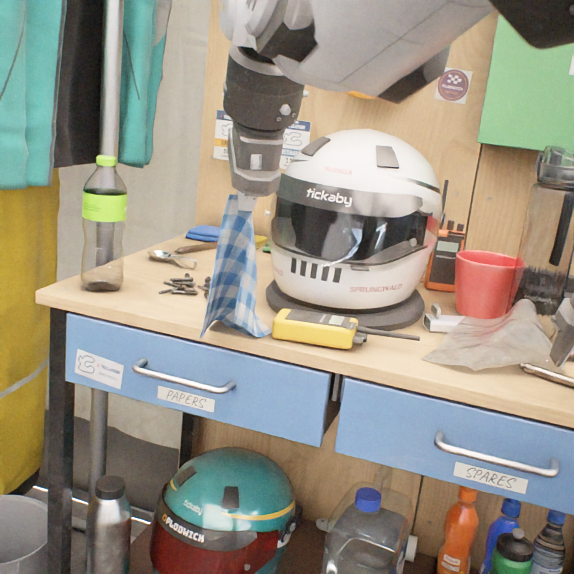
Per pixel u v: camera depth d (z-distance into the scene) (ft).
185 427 5.499
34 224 5.158
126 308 3.440
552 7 0.840
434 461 3.077
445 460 3.060
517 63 3.847
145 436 6.209
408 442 3.095
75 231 6.033
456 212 4.623
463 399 2.970
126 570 4.248
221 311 3.344
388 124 4.631
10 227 4.949
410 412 3.060
